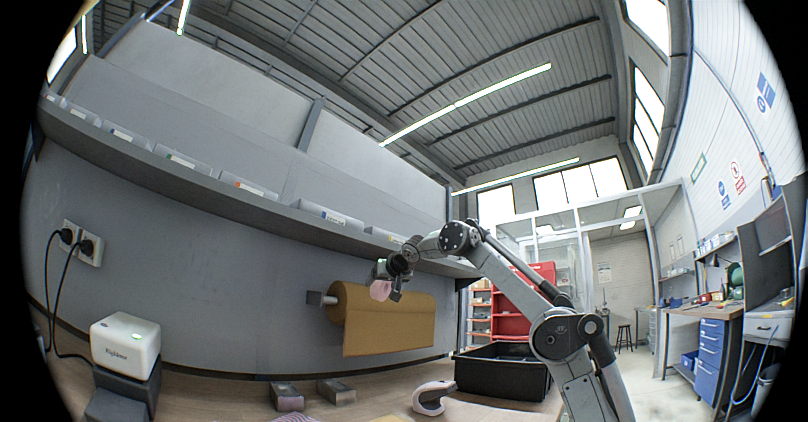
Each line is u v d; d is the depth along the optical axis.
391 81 4.222
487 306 5.839
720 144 0.789
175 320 0.341
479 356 0.783
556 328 0.192
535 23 2.688
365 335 0.609
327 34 3.171
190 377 0.321
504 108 4.644
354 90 4.442
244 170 0.558
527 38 3.001
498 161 6.572
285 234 0.593
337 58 3.689
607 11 1.723
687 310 1.039
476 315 5.687
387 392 0.587
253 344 0.484
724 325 0.423
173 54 0.398
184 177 0.294
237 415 0.272
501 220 3.698
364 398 0.523
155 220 0.346
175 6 1.398
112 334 0.116
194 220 0.432
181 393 0.239
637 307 3.366
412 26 3.091
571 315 0.186
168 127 0.376
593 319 0.160
